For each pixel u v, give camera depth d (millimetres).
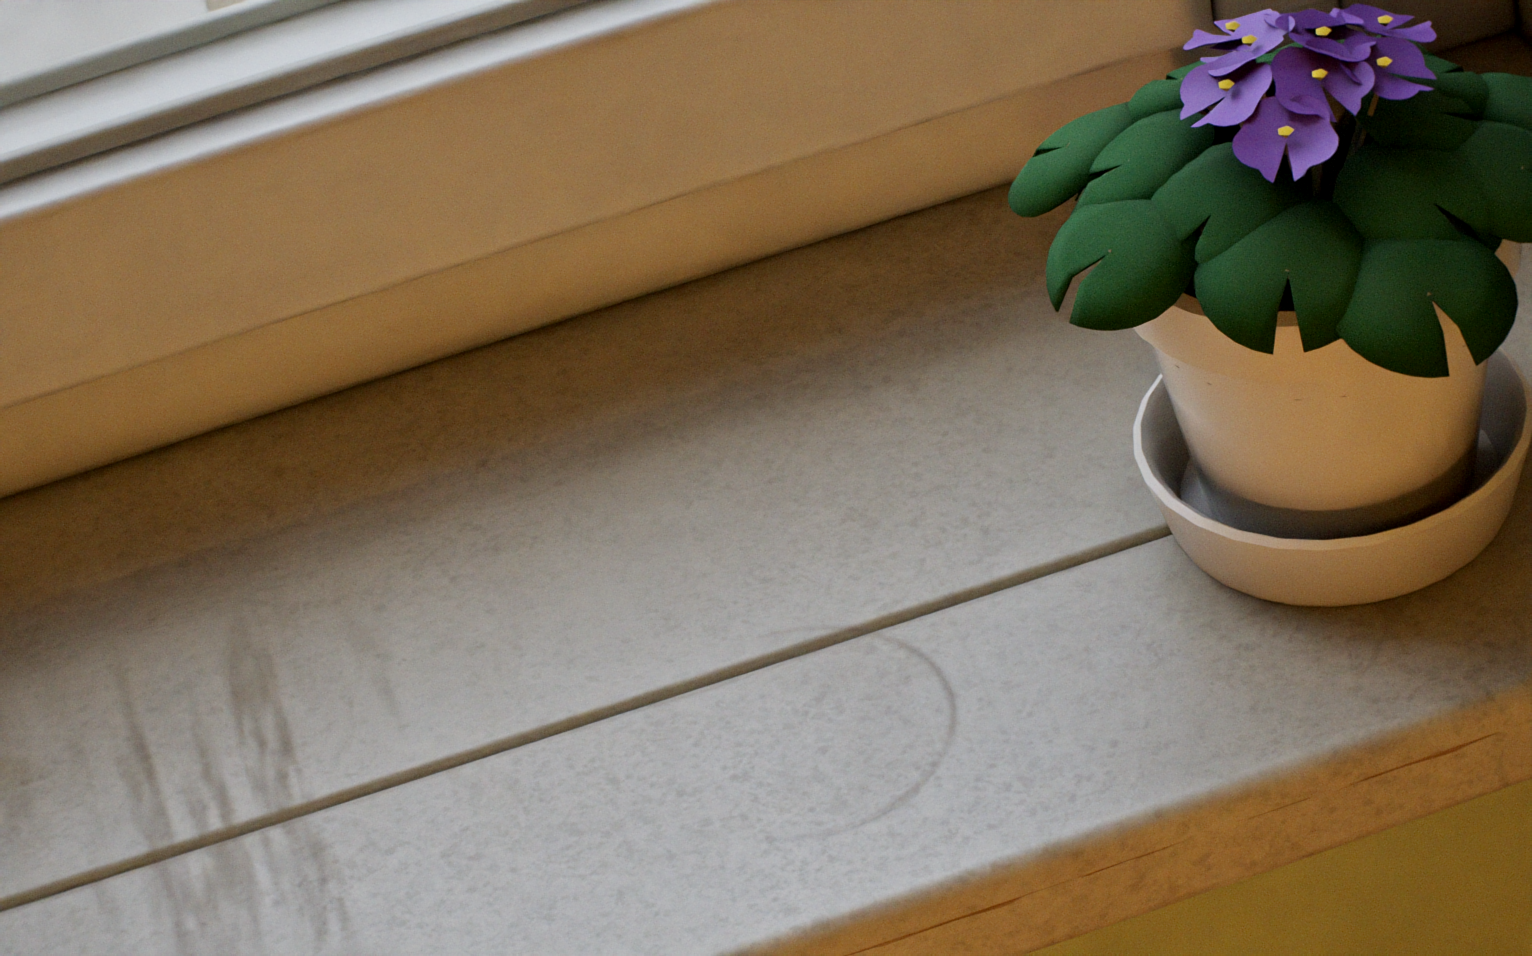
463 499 1051
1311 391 916
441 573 1028
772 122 1061
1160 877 919
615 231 1095
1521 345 1025
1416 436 933
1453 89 931
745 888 914
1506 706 922
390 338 1094
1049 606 975
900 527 1010
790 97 1058
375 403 1093
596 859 931
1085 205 933
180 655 1019
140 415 1084
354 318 1087
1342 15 926
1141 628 963
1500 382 982
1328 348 900
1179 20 1079
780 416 1056
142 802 975
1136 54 1081
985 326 1072
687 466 1046
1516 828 1089
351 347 1092
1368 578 946
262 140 1021
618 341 1096
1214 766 919
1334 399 917
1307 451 931
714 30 1039
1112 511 1000
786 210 1107
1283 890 1076
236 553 1050
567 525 1035
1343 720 924
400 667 1000
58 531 1072
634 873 925
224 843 959
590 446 1060
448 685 991
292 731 987
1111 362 1050
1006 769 931
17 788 988
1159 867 917
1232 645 952
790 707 962
